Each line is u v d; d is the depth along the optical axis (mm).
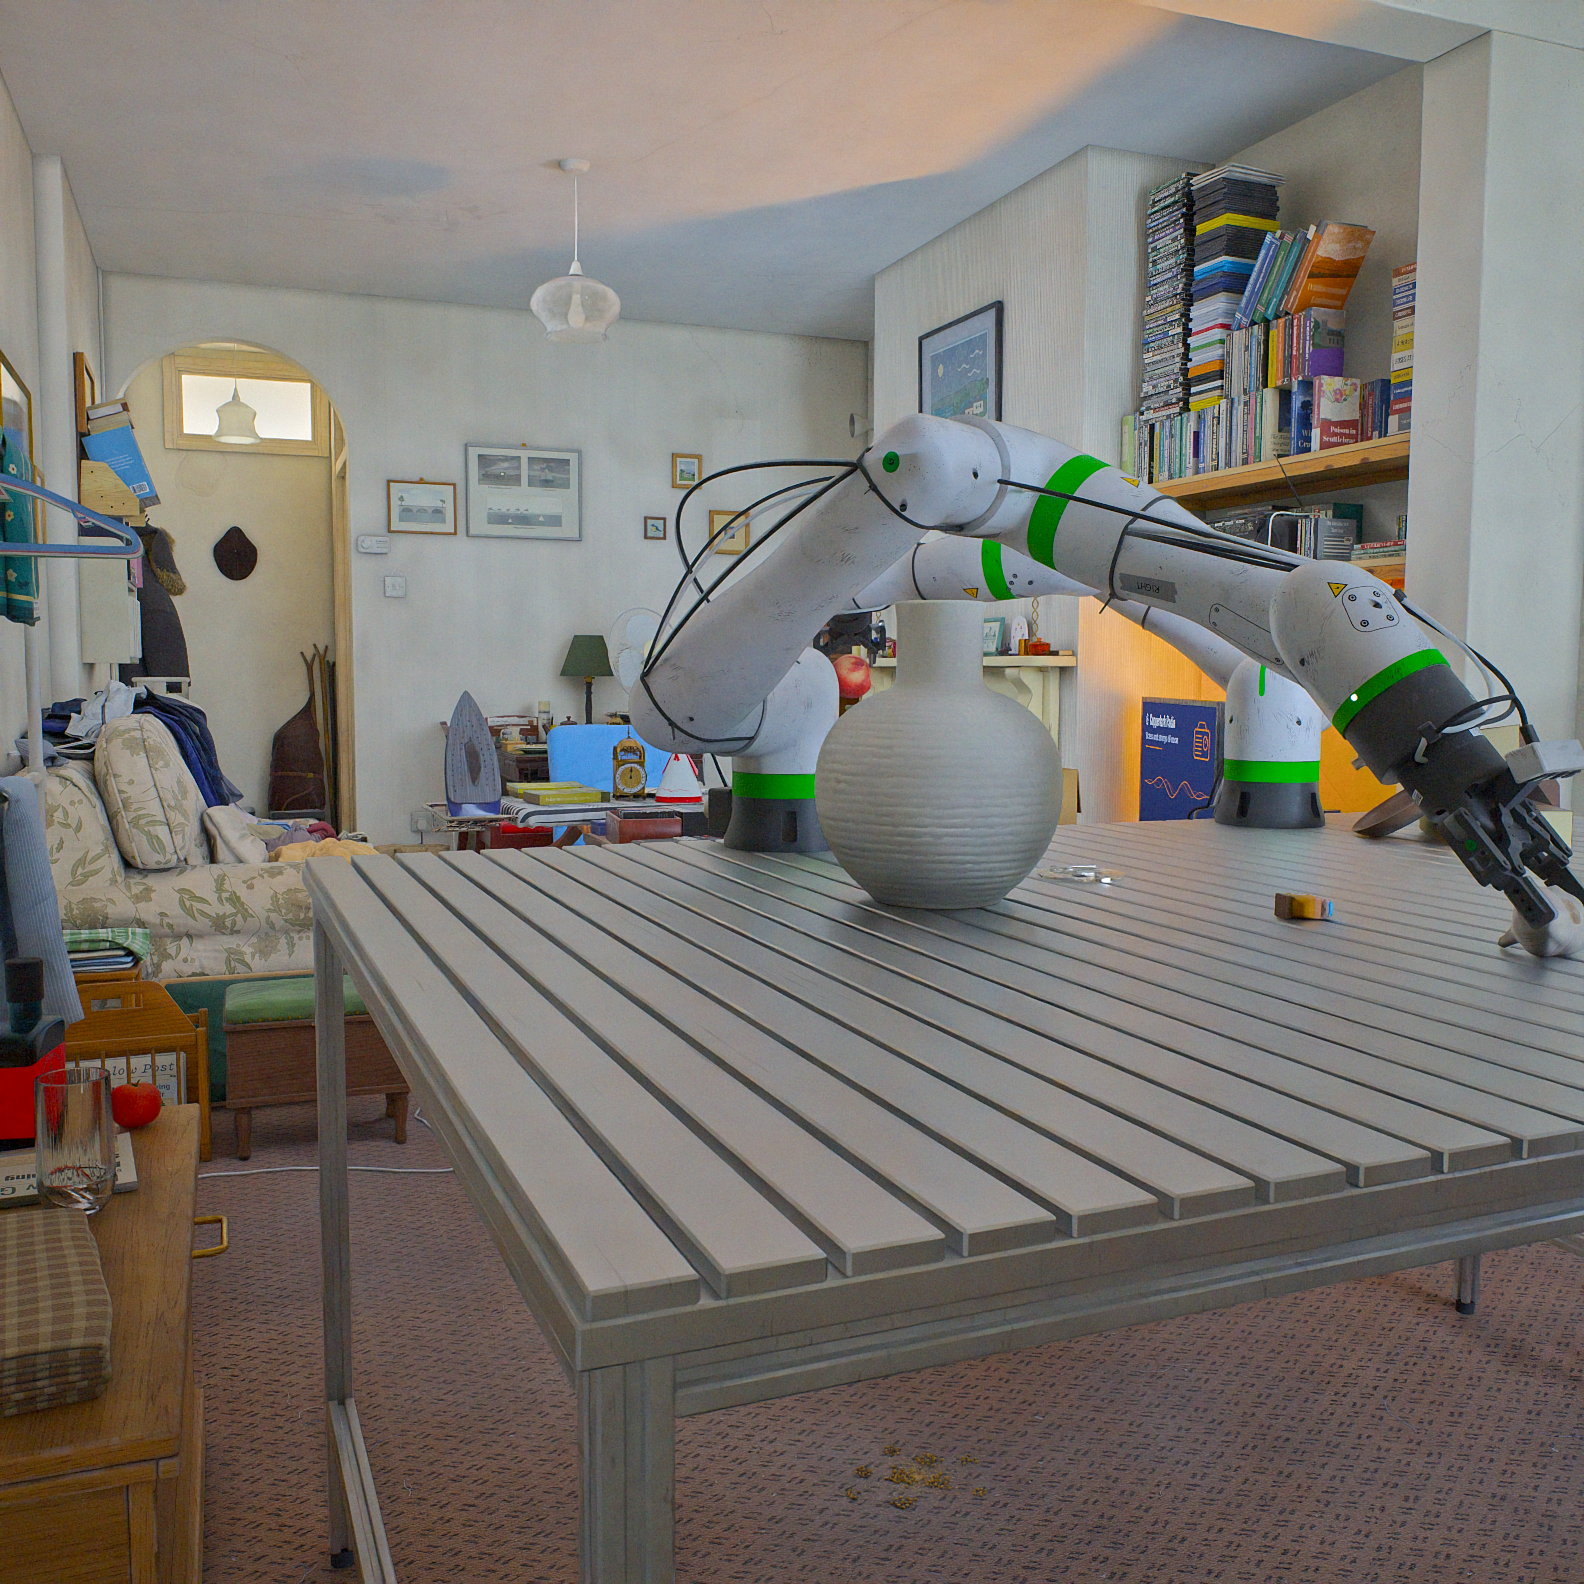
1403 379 3661
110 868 3539
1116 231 4485
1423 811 1193
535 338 6514
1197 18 3567
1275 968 1092
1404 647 1191
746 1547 1805
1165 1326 2422
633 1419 546
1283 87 3984
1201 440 4197
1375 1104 748
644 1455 545
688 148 4481
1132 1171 647
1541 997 997
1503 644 3313
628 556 6750
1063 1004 973
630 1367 544
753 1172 649
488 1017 948
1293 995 1000
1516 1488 1939
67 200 4727
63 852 3493
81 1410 1164
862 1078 792
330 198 4967
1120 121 4241
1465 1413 2137
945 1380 2235
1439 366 3325
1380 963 1118
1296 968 1092
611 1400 535
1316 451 3724
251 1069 3189
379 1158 3238
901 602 1373
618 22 3607
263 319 6101
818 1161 657
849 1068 812
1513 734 1930
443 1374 2245
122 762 3518
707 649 1585
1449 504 3310
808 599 1525
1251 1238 634
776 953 1142
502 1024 911
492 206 5050
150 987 3229
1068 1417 2124
